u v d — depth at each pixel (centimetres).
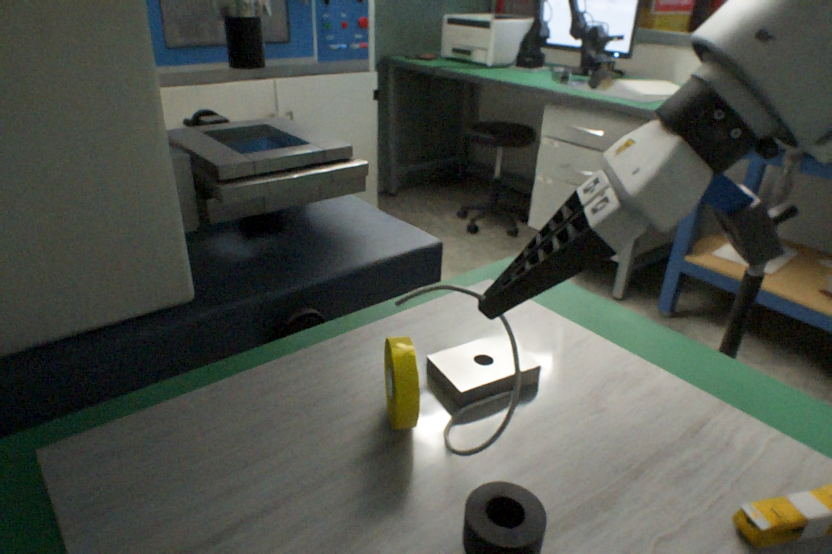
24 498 42.6
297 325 77.9
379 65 310.8
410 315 66.4
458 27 284.4
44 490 43.3
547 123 236.7
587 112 220.9
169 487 43.8
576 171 226.7
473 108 362.4
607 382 56.3
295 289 78.7
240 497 43.1
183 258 70.3
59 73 55.3
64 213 60.3
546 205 248.5
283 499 43.0
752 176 226.5
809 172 171.6
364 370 57.0
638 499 43.8
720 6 337.6
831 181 224.0
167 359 70.8
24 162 56.4
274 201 83.8
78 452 46.7
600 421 51.4
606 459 47.4
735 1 33.5
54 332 64.3
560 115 230.8
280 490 43.8
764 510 40.3
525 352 56.8
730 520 42.2
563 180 239.3
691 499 43.9
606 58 242.7
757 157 181.9
